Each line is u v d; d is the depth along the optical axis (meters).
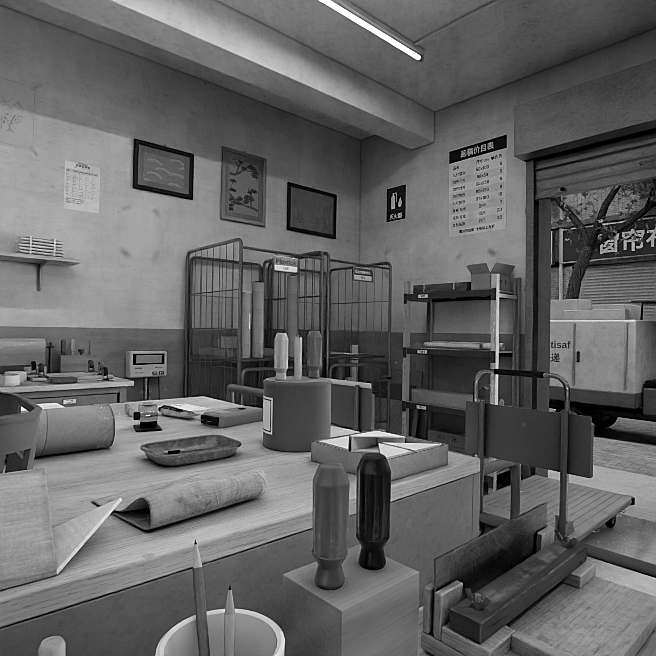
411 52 3.081
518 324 3.457
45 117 2.896
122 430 0.929
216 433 0.918
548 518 2.434
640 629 0.475
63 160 2.967
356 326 4.673
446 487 0.700
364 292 4.638
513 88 3.539
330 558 0.376
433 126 4.053
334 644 0.355
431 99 3.847
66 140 2.977
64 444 0.723
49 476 0.629
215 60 2.859
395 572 0.409
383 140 4.485
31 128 2.847
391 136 3.955
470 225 3.795
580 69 3.184
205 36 2.661
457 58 3.255
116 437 0.867
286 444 0.785
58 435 0.715
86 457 0.727
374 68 3.405
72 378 2.421
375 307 4.530
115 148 3.175
